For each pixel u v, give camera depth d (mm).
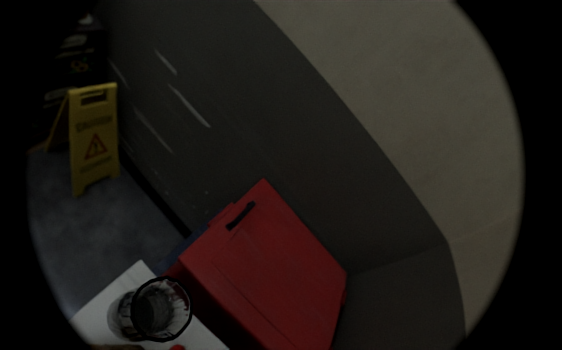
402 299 628
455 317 458
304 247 742
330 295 703
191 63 794
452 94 507
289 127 740
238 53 704
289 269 649
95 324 294
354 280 864
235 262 547
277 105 725
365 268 855
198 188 1080
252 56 689
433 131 564
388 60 541
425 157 600
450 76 493
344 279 802
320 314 634
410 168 631
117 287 346
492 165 525
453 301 498
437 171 600
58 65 739
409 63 523
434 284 587
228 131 855
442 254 650
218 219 591
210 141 916
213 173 990
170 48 804
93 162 1020
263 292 553
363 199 737
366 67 571
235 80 750
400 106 575
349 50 570
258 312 520
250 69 711
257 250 610
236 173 931
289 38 620
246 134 826
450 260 609
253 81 725
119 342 303
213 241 543
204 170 1006
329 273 757
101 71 1040
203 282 475
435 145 575
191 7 698
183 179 1100
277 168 831
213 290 479
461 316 446
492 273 463
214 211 1102
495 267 468
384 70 555
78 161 933
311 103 676
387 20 502
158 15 763
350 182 731
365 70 575
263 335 495
